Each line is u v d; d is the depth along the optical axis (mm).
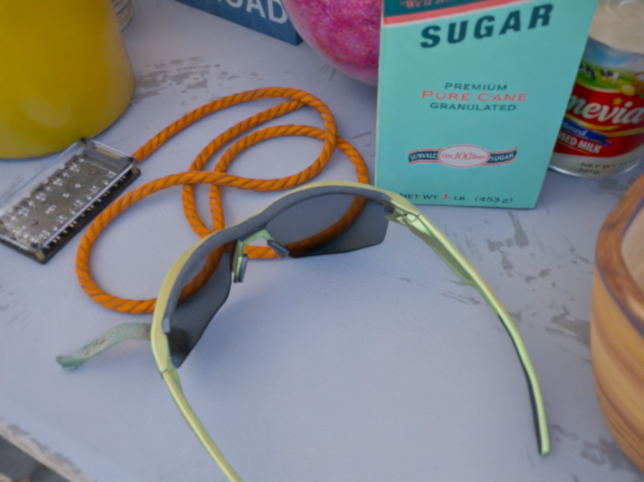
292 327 313
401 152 333
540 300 318
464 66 290
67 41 360
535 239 345
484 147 324
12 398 293
